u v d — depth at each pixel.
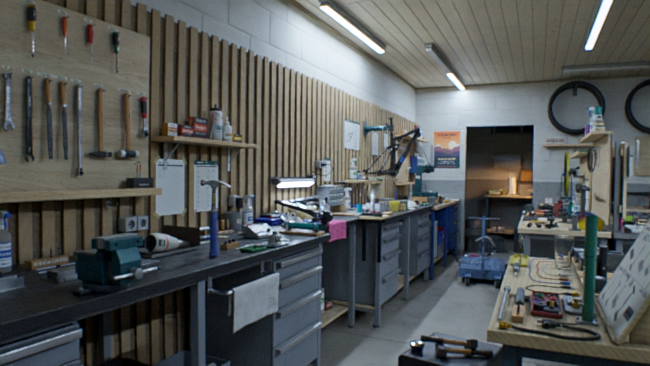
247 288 1.831
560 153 6.449
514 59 5.385
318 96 3.990
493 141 9.289
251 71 3.055
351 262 3.708
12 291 1.291
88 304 1.230
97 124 1.940
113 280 1.231
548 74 6.129
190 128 2.383
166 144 2.360
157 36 2.286
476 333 3.592
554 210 4.202
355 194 4.870
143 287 1.410
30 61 1.660
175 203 2.434
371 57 5.339
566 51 4.962
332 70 4.382
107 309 1.345
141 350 2.231
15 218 1.674
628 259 1.392
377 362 3.027
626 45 4.640
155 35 2.274
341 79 4.590
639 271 1.229
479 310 4.211
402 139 6.493
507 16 3.916
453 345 2.312
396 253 4.017
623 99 6.086
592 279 1.246
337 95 4.364
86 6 1.912
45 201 1.769
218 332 2.362
